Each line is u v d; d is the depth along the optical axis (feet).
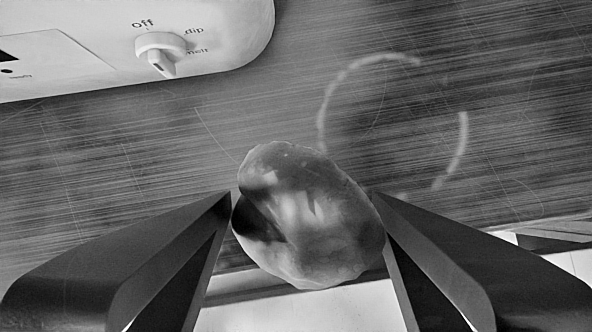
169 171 1.173
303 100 1.184
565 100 1.159
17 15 0.742
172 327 0.343
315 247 0.385
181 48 0.903
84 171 1.181
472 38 1.188
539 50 1.178
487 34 1.188
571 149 1.144
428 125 1.164
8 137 1.199
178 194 1.165
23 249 1.162
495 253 0.282
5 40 0.823
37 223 1.169
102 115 1.198
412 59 1.187
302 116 1.179
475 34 1.189
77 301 0.228
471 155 1.151
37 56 0.910
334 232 0.372
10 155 1.193
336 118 1.175
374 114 1.172
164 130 1.187
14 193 1.180
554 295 0.231
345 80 1.186
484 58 1.180
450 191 1.141
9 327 0.226
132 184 1.172
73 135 1.194
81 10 0.752
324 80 1.188
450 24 1.195
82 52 0.919
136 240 0.304
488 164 1.146
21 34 0.807
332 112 1.177
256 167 0.395
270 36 1.158
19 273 1.155
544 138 1.149
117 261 0.266
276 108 1.184
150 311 0.354
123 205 1.166
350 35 1.201
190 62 1.063
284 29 1.210
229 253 1.142
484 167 1.146
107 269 0.254
